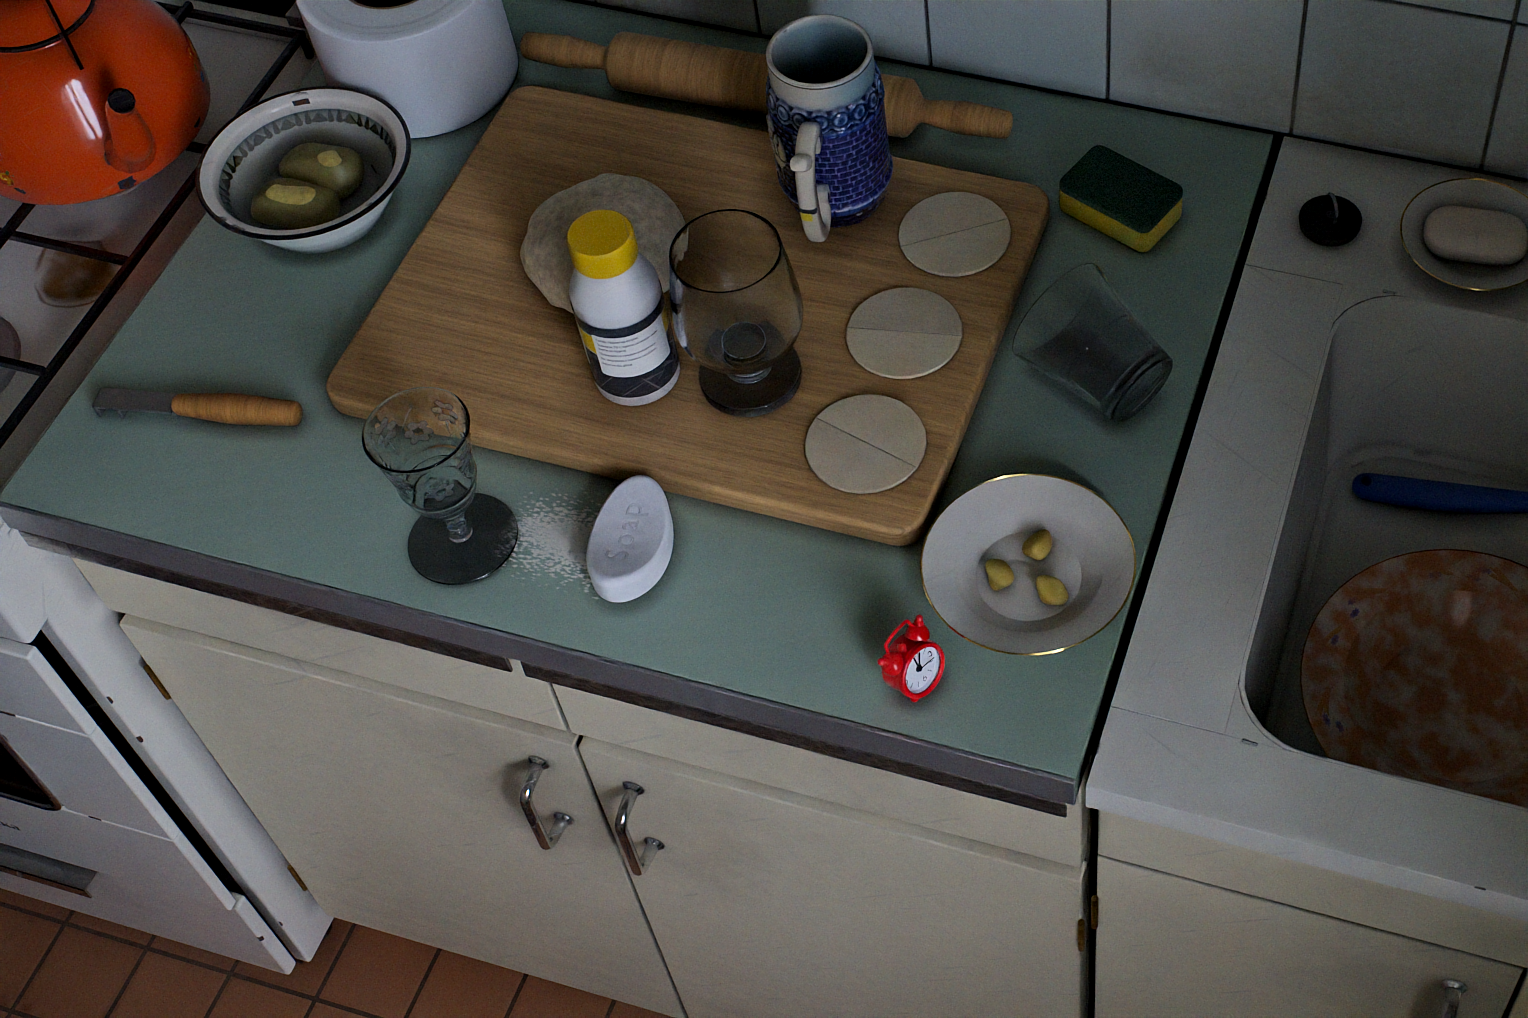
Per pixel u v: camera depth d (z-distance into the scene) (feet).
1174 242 5.074
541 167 5.203
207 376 4.894
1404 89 5.053
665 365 4.661
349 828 5.947
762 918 5.524
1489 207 5.068
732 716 4.405
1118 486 4.622
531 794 5.083
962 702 4.290
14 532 4.841
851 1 5.377
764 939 5.647
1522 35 4.817
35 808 5.968
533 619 4.446
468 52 5.248
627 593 4.396
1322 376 4.812
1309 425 4.722
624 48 5.344
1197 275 5.005
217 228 5.193
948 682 4.321
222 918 6.362
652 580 4.442
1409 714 4.828
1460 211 4.998
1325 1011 4.893
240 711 5.467
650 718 4.723
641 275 4.464
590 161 5.212
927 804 4.643
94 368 4.919
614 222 4.402
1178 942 4.831
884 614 4.429
